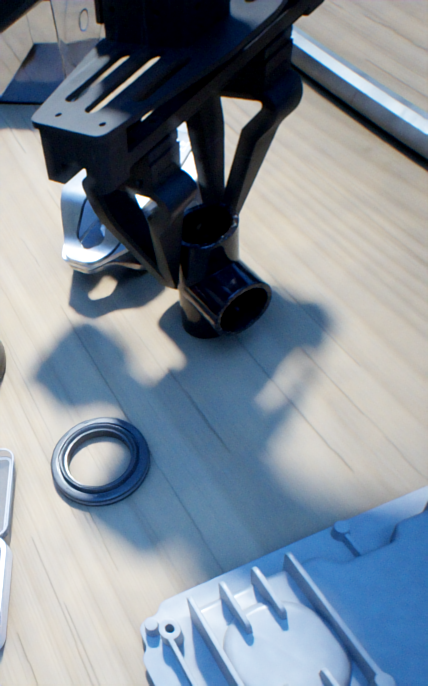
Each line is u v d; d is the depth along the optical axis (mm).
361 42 486
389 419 343
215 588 318
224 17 295
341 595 288
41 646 339
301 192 437
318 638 276
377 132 441
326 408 357
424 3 483
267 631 283
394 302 376
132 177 307
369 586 286
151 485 365
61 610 345
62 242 488
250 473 351
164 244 332
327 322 383
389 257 392
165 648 312
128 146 287
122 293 444
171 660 308
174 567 338
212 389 384
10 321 465
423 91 446
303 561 313
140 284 443
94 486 369
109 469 379
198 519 347
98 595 343
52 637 340
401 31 478
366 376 359
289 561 289
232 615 296
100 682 321
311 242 415
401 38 475
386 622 278
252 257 424
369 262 394
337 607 286
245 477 351
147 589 337
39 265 484
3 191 540
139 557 346
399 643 273
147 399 395
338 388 360
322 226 418
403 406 345
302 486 339
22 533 376
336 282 395
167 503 357
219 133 366
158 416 387
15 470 399
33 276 480
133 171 304
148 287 439
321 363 371
